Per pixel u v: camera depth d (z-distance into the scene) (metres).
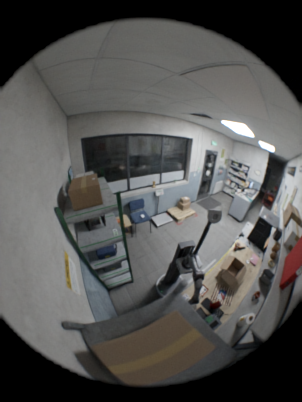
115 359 0.090
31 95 0.182
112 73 0.471
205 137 3.134
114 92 0.883
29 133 0.319
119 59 0.296
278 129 0.525
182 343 0.151
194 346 0.127
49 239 0.491
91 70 0.358
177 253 1.187
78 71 0.314
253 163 3.511
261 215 1.461
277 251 0.576
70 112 1.235
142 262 2.301
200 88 0.640
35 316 0.092
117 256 1.415
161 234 3.021
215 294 0.920
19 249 0.203
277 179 4.224
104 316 0.718
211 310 0.750
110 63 0.328
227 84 0.381
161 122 2.293
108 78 0.543
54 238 0.567
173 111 1.786
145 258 2.391
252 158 3.479
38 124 0.406
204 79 0.447
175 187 3.519
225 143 3.820
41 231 0.423
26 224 0.298
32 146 0.384
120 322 0.337
